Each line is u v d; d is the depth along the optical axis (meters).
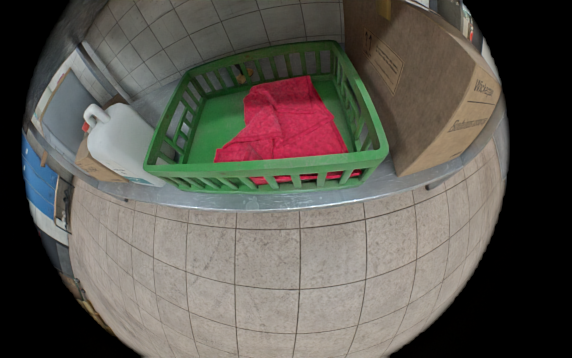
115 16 0.306
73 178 1.383
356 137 0.277
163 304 0.358
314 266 0.390
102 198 0.788
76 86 0.485
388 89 0.241
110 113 0.225
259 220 0.510
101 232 0.629
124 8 0.297
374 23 0.199
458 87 0.065
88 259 0.499
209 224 0.539
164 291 0.401
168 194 0.366
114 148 0.226
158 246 0.525
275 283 0.387
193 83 0.425
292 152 0.323
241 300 0.368
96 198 0.819
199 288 0.408
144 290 0.397
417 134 0.174
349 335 0.182
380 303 0.231
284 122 0.359
